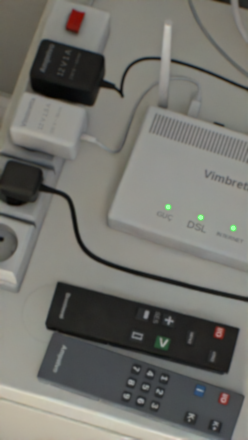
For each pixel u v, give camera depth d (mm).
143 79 1192
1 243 1115
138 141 1137
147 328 1098
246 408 1095
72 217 1115
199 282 1130
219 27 1211
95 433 1179
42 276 1130
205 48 1203
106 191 1156
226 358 1091
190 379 1084
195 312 1121
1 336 1112
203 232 1110
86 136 1106
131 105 1184
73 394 1097
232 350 1093
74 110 1097
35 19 1419
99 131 1175
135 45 1203
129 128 1176
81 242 1129
